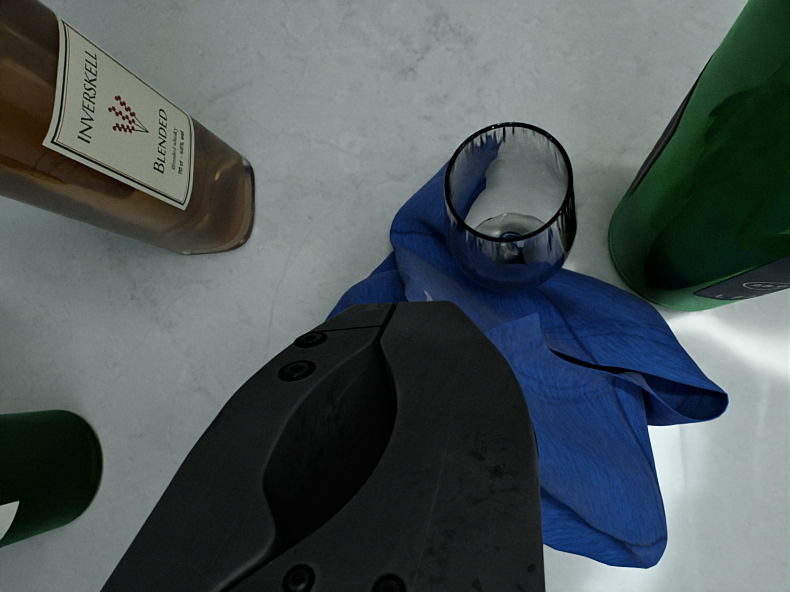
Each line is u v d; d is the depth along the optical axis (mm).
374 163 316
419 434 88
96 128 204
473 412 90
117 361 341
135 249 350
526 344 192
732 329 255
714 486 247
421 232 268
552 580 258
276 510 89
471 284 261
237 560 73
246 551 74
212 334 326
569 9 300
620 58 288
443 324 124
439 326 123
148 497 320
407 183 309
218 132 348
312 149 328
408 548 71
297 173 328
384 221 309
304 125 332
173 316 335
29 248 373
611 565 230
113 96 214
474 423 88
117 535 322
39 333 360
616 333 233
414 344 116
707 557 243
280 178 331
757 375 249
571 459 197
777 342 249
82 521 329
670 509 250
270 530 77
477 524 72
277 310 317
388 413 133
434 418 90
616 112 284
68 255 364
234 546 75
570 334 245
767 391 247
